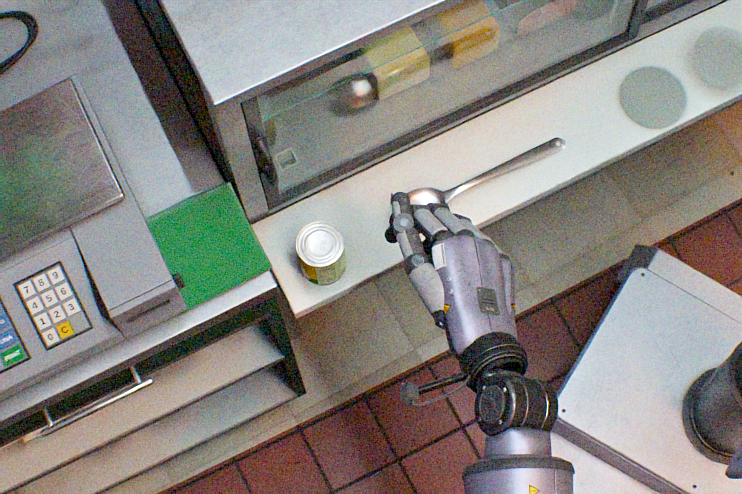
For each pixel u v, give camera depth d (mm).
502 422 1636
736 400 2208
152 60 2096
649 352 2574
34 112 1902
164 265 1843
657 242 2950
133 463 2677
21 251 1854
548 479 1591
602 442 2516
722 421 2334
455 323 1734
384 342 2881
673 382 2552
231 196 2000
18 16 2116
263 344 2428
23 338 1859
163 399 2395
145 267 1842
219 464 2794
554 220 2972
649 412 2533
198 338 2087
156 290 1830
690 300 2610
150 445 2689
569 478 1620
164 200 2011
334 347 2879
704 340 2580
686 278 2739
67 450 2363
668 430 2519
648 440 2514
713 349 2574
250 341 2431
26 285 1849
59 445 2367
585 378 2559
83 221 1868
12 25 2126
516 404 1630
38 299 1854
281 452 2801
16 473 2349
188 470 2790
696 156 3022
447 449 2798
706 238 2952
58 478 2666
